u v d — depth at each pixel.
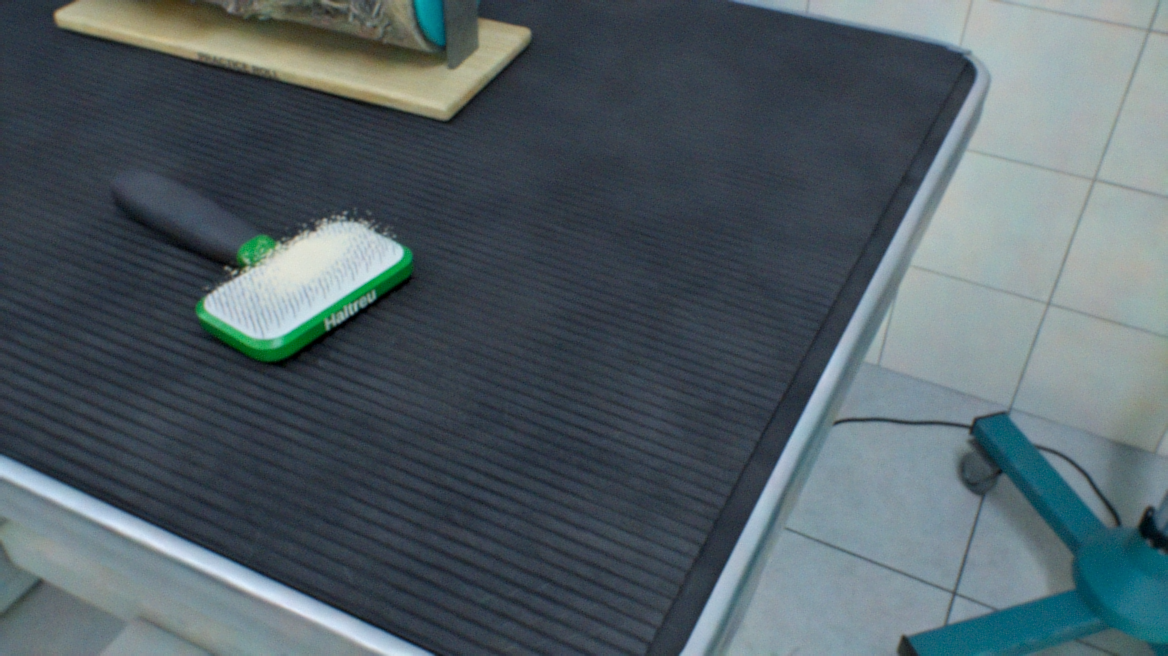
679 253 0.579
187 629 1.165
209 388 0.492
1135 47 1.296
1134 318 1.490
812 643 1.333
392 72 0.700
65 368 0.498
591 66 0.742
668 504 0.444
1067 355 1.567
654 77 0.732
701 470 0.461
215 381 0.495
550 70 0.738
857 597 1.387
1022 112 1.398
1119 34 1.295
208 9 0.762
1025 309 1.555
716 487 0.453
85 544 0.447
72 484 0.445
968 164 1.469
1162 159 1.355
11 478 0.448
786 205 0.617
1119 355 1.532
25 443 0.461
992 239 1.516
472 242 0.581
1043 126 1.396
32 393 0.487
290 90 0.706
